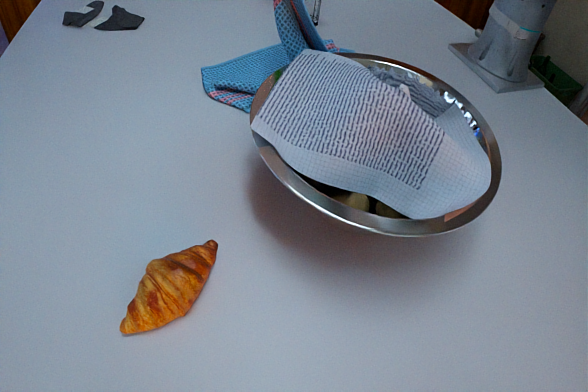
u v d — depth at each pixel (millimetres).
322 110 382
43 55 729
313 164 351
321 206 284
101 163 478
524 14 512
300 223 400
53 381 263
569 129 506
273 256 370
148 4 911
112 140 512
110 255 372
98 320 316
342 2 897
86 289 341
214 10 858
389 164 354
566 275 309
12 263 357
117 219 409
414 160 335
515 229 368
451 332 288
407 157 341
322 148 356
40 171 468
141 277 353
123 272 357
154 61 678
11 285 336
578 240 341
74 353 287
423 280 336
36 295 331
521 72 587
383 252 366
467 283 326
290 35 531
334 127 360
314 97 400
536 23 511
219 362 288
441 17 850
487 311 297
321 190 396
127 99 587
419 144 330
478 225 380
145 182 451
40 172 466
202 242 385
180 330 311
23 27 870
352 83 378
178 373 280
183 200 429
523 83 595
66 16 854
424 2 929
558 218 370
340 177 349
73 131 530
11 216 408
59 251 374
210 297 337
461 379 250
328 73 425
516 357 255
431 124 327
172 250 378
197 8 872
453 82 613
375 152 350
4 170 469
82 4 955
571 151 463
